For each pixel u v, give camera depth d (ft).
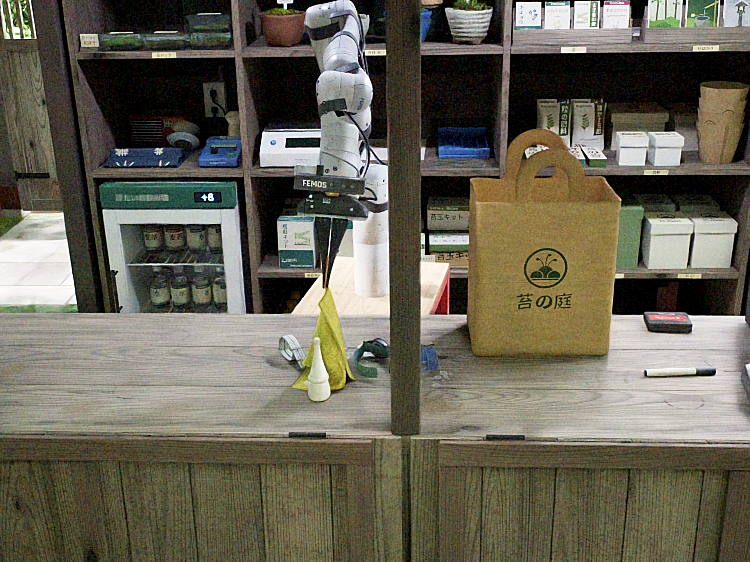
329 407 5.453
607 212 5.644
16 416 5.429
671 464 5.033
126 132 10.967
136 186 9.751
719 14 9.131
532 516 5.240
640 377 5.721
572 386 5.631
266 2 10.611
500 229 5.706
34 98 17.199
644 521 5.210
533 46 9.118
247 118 9.586
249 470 5.243
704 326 6.394
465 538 5.315
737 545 5.184
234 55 9.294
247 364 5.994
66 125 9.609
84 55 9.378
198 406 5.495
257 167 9.856
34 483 5.357
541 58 10.670
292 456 5.152
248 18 9.627
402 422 5.111
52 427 5.303
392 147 4.535
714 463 5.016
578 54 10.630
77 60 9.421
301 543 5.393
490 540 5.311
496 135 9.977
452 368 5.884
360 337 6.341
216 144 10.182
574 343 5.981
